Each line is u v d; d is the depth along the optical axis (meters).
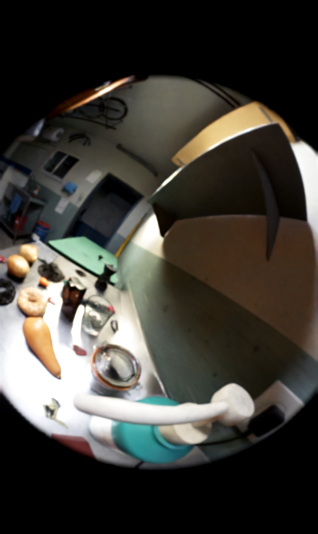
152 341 0.255
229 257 0.208
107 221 3.409
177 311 0.250
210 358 0.135
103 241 3.589
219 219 0.287
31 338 0.078
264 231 0.154
